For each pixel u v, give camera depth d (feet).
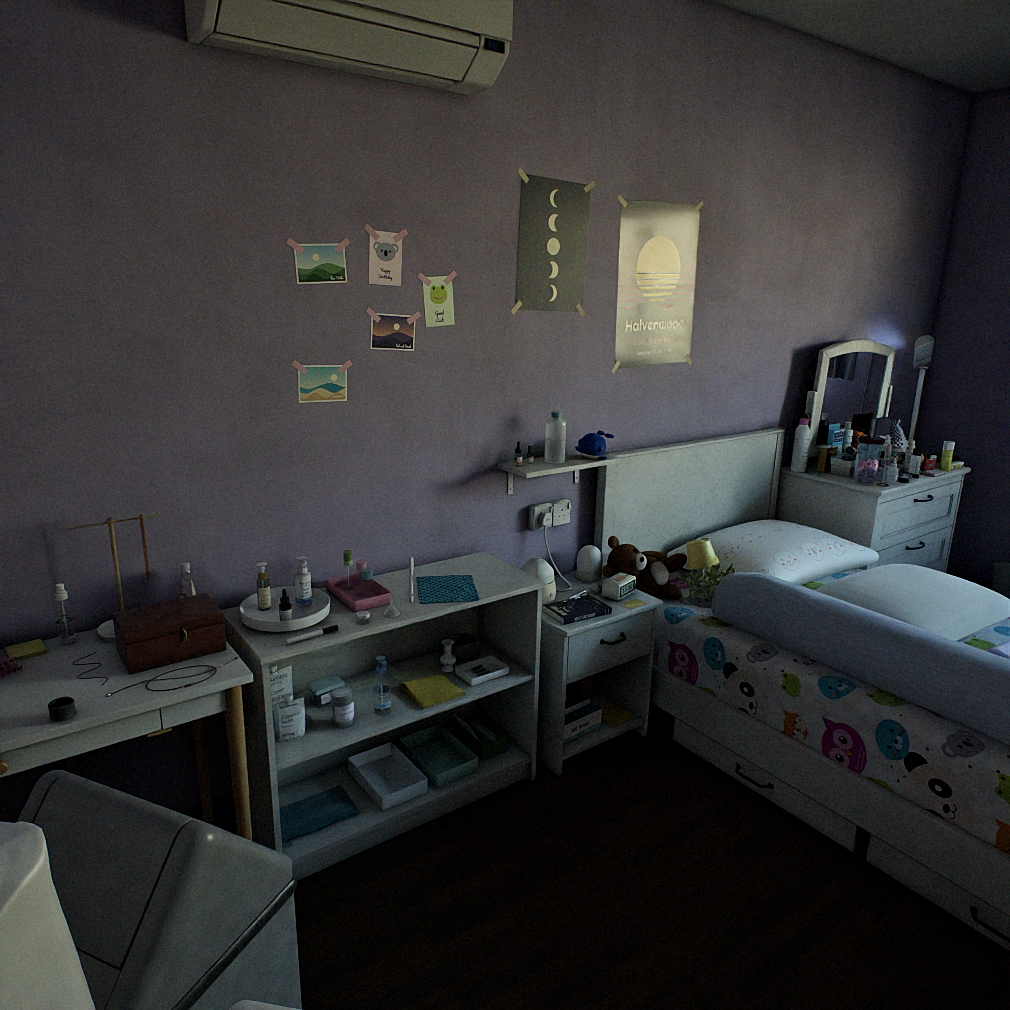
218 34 5.737
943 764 6.580
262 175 6.387
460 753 8.317
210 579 6.934
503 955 6.196
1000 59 10.823
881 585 8.517
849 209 11.390
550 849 7.371
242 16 5.574
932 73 11.577
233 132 6.179
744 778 8.160
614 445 9.613
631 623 8.600
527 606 7.957
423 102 7.071
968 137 12.841
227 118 6.129
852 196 11.358
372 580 7.443
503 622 8.377
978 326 13.138
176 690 5.459
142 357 6.170
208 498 6.751
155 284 6.102
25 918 2.396
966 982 6.034
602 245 8.737
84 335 5.893
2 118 5.293
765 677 7.985
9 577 5.976
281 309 6.742
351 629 6.622
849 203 11.355
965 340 13.337
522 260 8.130
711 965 6.141
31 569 6.054
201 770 7.078
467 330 7.932
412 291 7.455
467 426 8.216
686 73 8.879
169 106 5.871
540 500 9.091
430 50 6.423
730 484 10.913
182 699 5.440
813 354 11.716
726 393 10.690
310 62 6.330
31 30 5.275
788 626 7.937
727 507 11.000
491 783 8.127
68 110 5.503
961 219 13.109
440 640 8.531
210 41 5.820
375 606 7.063
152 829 3.615
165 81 5.816
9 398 5.700
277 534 7.216
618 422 9.560
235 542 6.991
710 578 9.445
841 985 5.987
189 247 6.186
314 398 7.114
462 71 6.749
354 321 7.173
